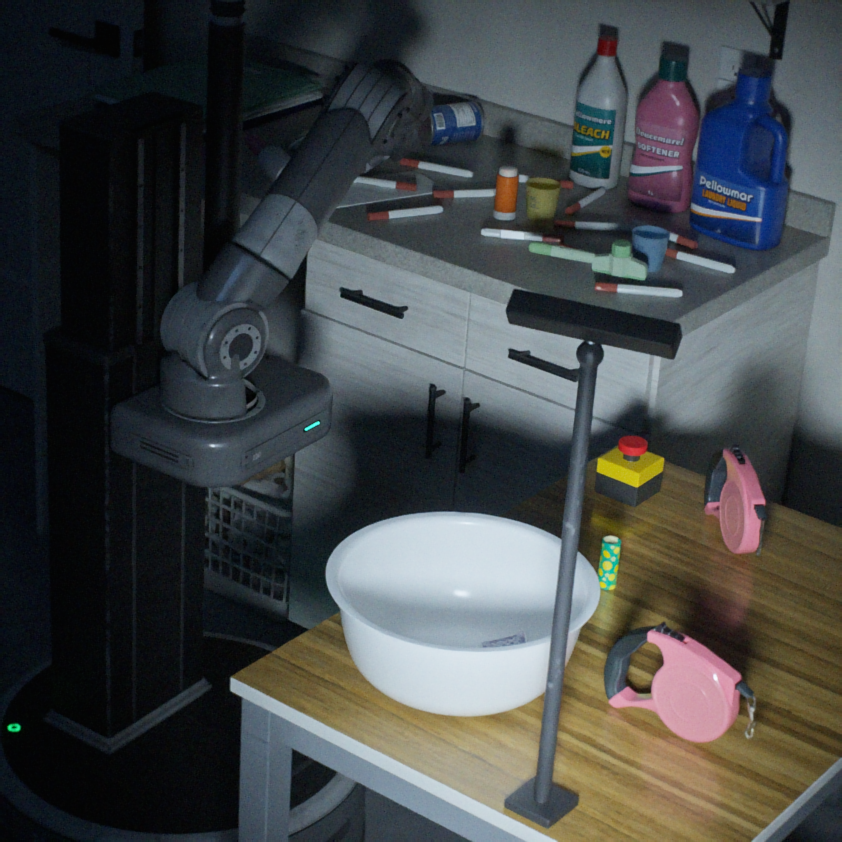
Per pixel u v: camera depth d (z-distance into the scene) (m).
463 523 2.599
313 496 3.771
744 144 3.442
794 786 2.356
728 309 3.350
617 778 2.351
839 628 2.670
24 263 4.712
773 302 3.506
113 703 3.180
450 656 2.344
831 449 3.729
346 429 3.667
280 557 4.148
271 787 2.533
